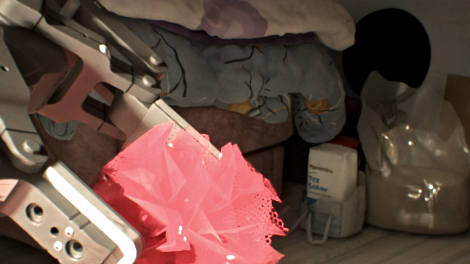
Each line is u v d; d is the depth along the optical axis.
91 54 0.376
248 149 3.107
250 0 2.854
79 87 0.383
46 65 0.359
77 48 0.374
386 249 3.007
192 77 2.671
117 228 0.314
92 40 0.379
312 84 2.981
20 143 0.314
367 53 3.640
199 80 2.686
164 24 2.686
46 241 0.315
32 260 2.878
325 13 2.969
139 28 2.601
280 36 2.948
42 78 0.357
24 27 0.368
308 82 2.975
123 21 2.607
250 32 2.790
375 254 2.967
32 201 0.313
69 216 0.311
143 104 0.389
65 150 2.665
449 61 3.524
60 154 2.688
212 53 2.787
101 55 0.377
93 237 0.310
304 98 3.187
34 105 0.368
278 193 3.349
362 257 2.943
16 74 0.331
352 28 3.071
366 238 3.095
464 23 3.461
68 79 0.390
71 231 0.311
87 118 0.391
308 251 2.984
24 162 0.311
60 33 0.370
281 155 3.317
